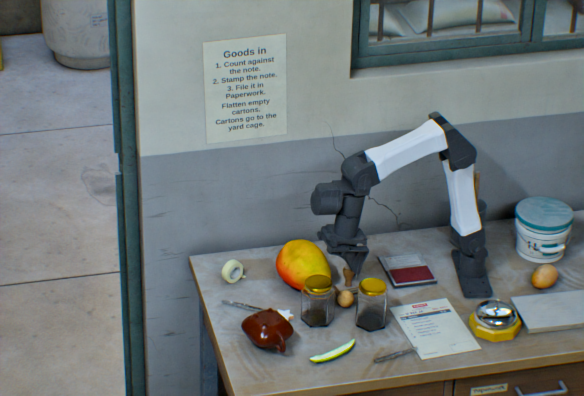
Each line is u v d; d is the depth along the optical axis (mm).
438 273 3749
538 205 3809
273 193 3785
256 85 3615
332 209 3434
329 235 3500
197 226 3782
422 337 3517
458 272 3731
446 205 3932
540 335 3537
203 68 3559
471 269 3702
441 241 3874
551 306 3612
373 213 3890
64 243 5402
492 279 3731
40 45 6777
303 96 3663
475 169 3896
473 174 3902
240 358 3439
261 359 3437
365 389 3391
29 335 4932
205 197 3744
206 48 3533
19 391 4685
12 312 5039
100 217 5555
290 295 3655
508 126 3852
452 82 3744
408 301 3644
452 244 3863
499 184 3939
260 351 3463
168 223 3757
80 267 5274
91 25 6421
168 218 3749
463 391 3506
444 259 3803
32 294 5130
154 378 3993
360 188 3415
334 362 3433
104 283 5194
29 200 5647
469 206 3602
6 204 5619
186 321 3923
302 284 3618
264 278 3715
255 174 3744
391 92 3717
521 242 3804
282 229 3848
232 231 3814
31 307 5066
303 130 3712
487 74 3757
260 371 3400
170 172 3683
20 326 4973
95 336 4935
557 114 3869
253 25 3533
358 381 3377
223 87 3597
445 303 3636
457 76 3739
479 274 3715
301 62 3614
